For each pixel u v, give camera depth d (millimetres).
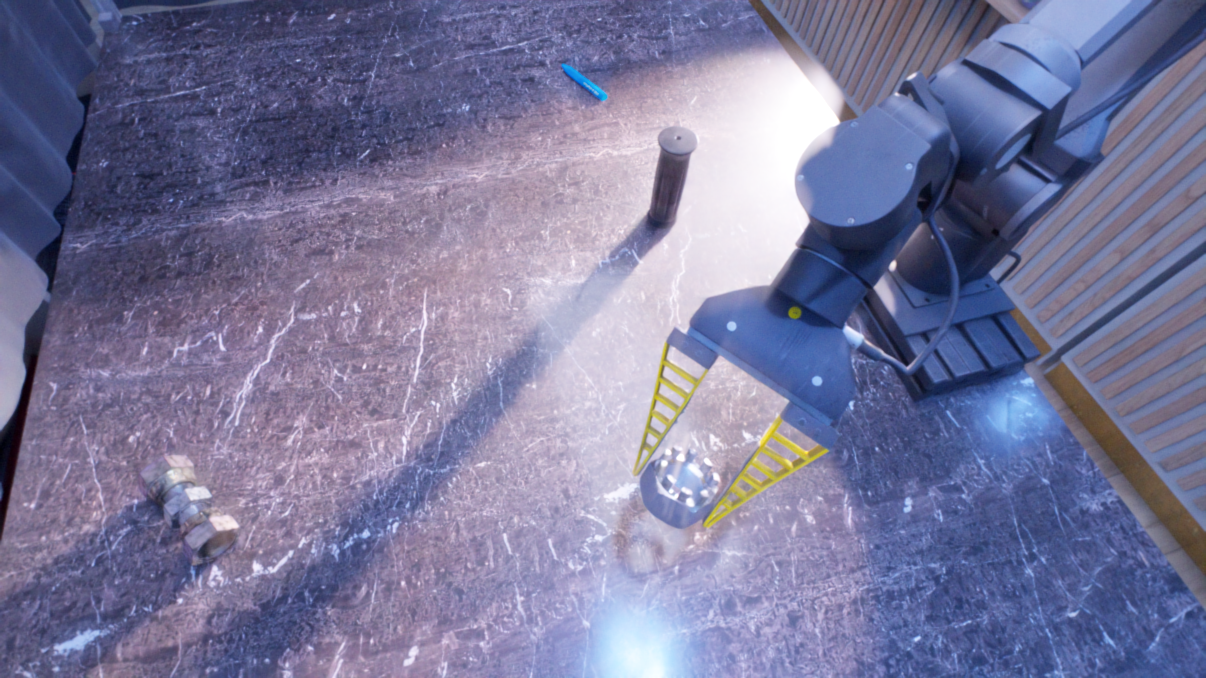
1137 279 1378
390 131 780
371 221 699
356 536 515
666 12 940
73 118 754
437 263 670
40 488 528
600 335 628
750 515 535
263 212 701
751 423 581
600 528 525
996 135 332
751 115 818
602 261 679
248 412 571
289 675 460
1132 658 484
